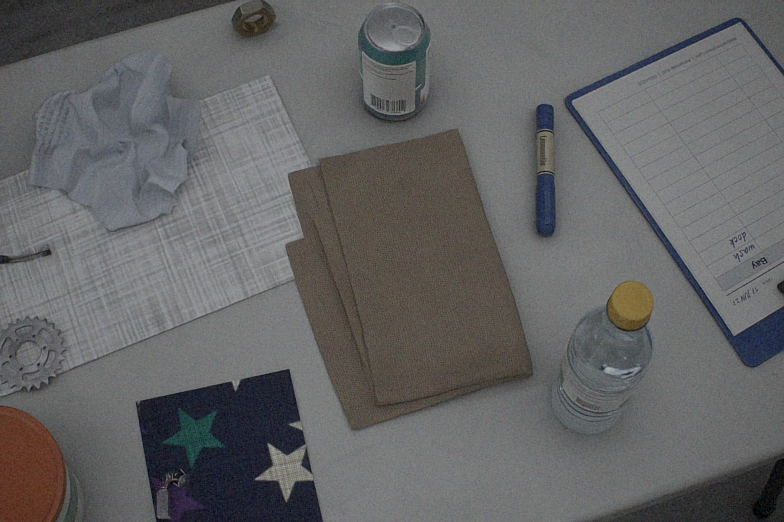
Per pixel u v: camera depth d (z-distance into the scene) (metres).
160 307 1.028
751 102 1.111
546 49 1.143
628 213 1.065
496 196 1.074
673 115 1.104
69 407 0.991
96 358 1.009
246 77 1.132
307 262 1.043
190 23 1.162
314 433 0.981
